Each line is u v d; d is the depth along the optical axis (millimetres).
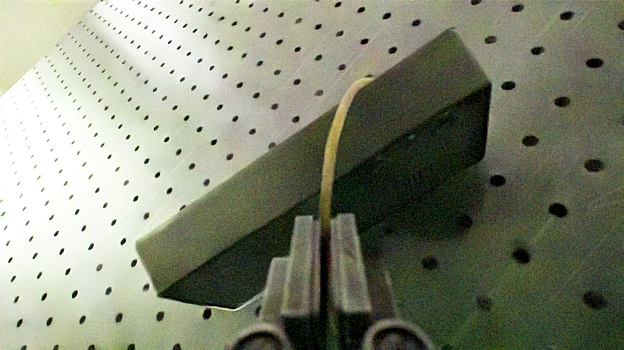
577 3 171
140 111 312
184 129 268
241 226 124
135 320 200
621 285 116
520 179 144
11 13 2025
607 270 119
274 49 265
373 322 68
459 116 119
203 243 127
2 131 438
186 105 283
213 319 177
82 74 413
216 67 290
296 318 62
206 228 129
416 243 150
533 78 162
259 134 228
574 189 134
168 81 315
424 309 137
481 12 194
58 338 221
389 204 151
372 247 158
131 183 265
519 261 141
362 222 155
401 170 132
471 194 150
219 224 127
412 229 154
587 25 163
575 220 129
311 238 87
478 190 149
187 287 134
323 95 219
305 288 68
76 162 319
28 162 363
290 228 131
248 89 256
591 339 113
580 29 164
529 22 178
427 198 158
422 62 118
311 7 270
